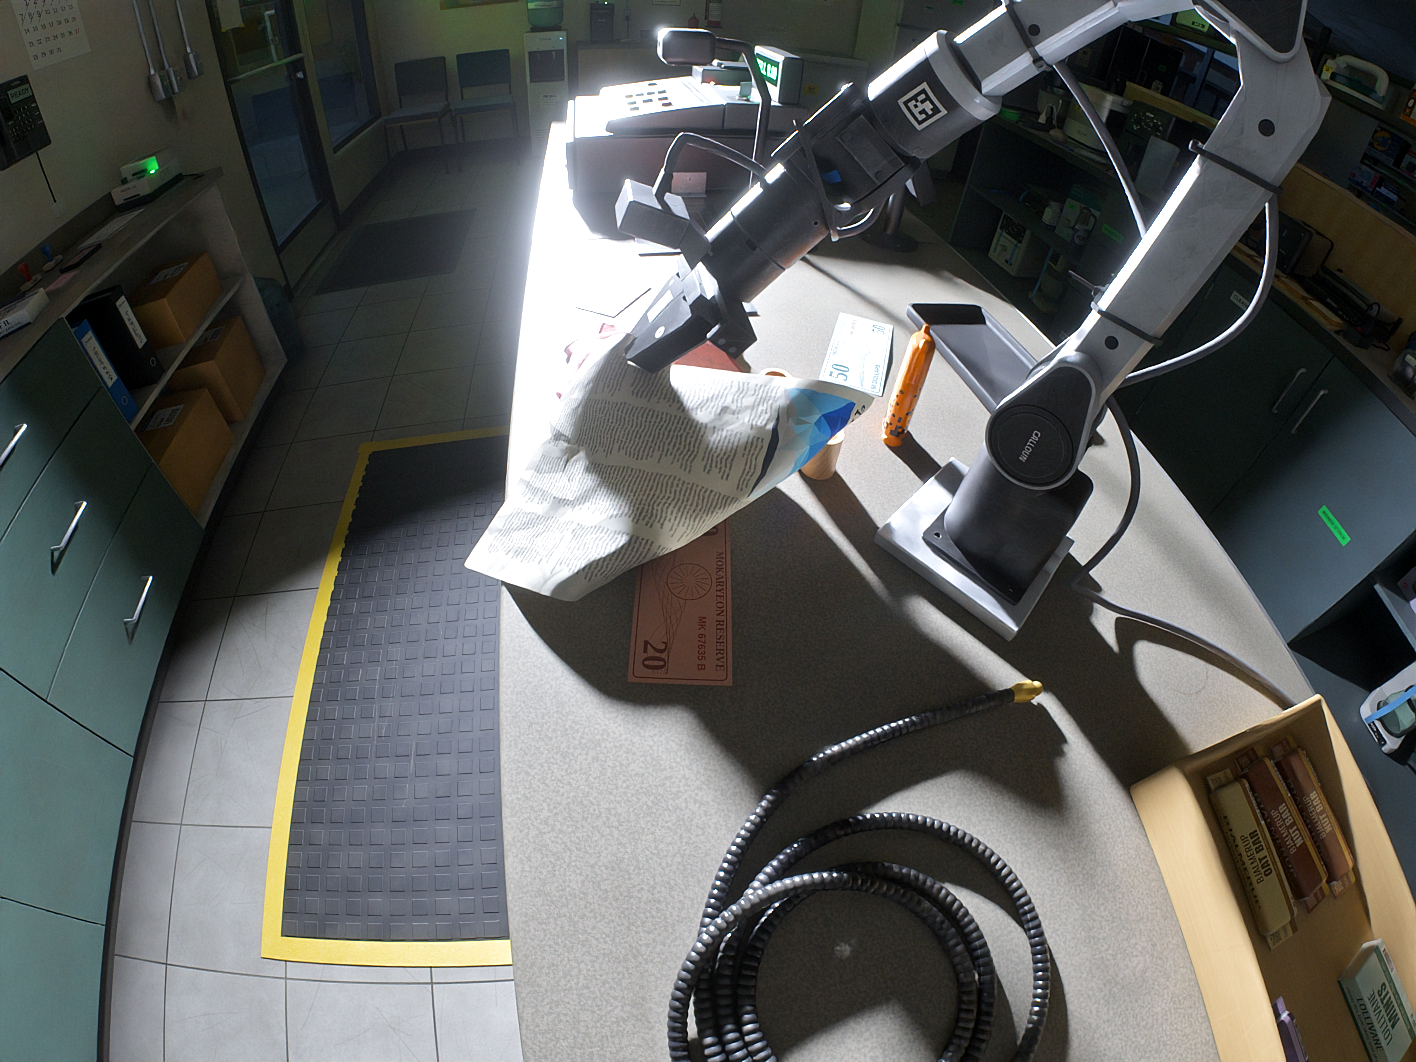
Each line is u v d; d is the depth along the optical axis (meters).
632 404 0.430
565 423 0.459
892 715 0.358
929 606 0.414
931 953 0.265
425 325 2.281
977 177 2.647
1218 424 1.546
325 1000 0.814
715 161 0.894
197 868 0.918
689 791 0.321
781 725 0.350
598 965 0.255
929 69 0.252
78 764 0.775
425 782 1.136
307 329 2.264
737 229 0.359
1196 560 0.463
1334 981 0.211
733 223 0.360
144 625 1.076
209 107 1.537
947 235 3.373
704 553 0.429
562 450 0.452
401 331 2.249
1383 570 1.088
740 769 0.331
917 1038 0.235
